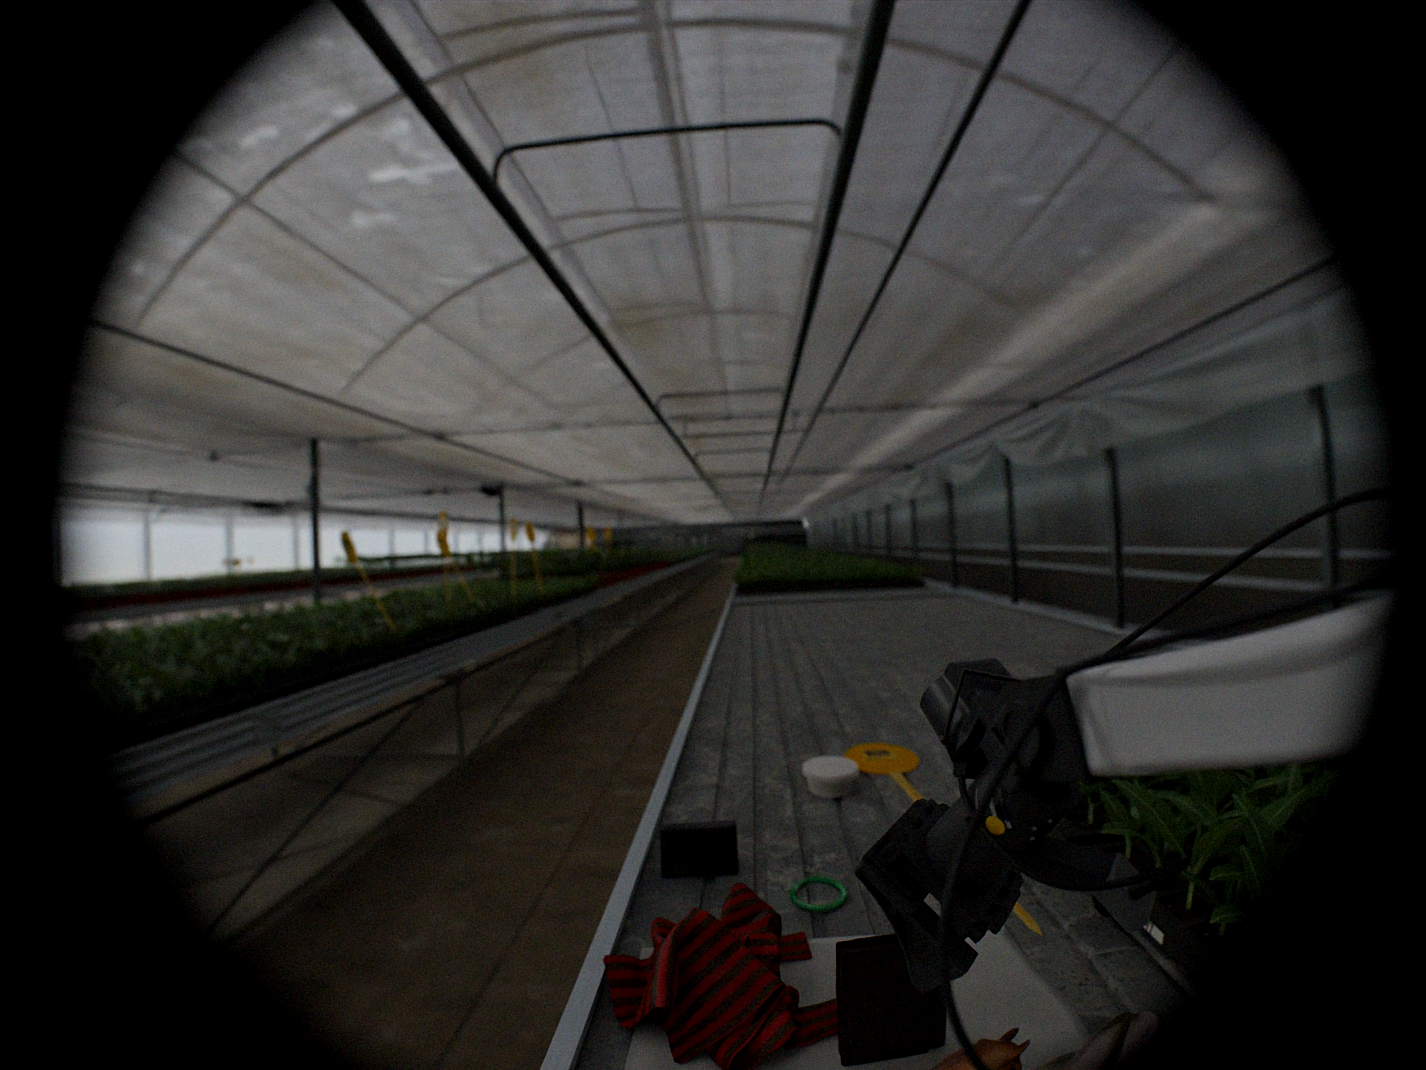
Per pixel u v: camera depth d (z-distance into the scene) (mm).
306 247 2522
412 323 3576
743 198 2452
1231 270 3060
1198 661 233
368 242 2555
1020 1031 464
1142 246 2853
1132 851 655
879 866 401
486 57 1560
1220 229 2604
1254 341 3950
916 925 376
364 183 2102
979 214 2615
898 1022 454
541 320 3705
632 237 2745
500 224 2530
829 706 1616
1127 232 2727
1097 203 2473
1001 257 3041
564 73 1669
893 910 395
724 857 790
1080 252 2963
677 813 990
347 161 1950
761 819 969
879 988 454
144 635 2190
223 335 3384
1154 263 3063
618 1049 482
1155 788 810
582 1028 481
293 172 1965
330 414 5669
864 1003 453
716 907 712
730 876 785
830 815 955
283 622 2861
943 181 2334
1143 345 4552
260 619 2836
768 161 2185
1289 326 3591
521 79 1669
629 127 1957
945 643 2407
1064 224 2682
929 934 371
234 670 1648
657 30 1519
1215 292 3421
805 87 1788
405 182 2141
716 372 5044
